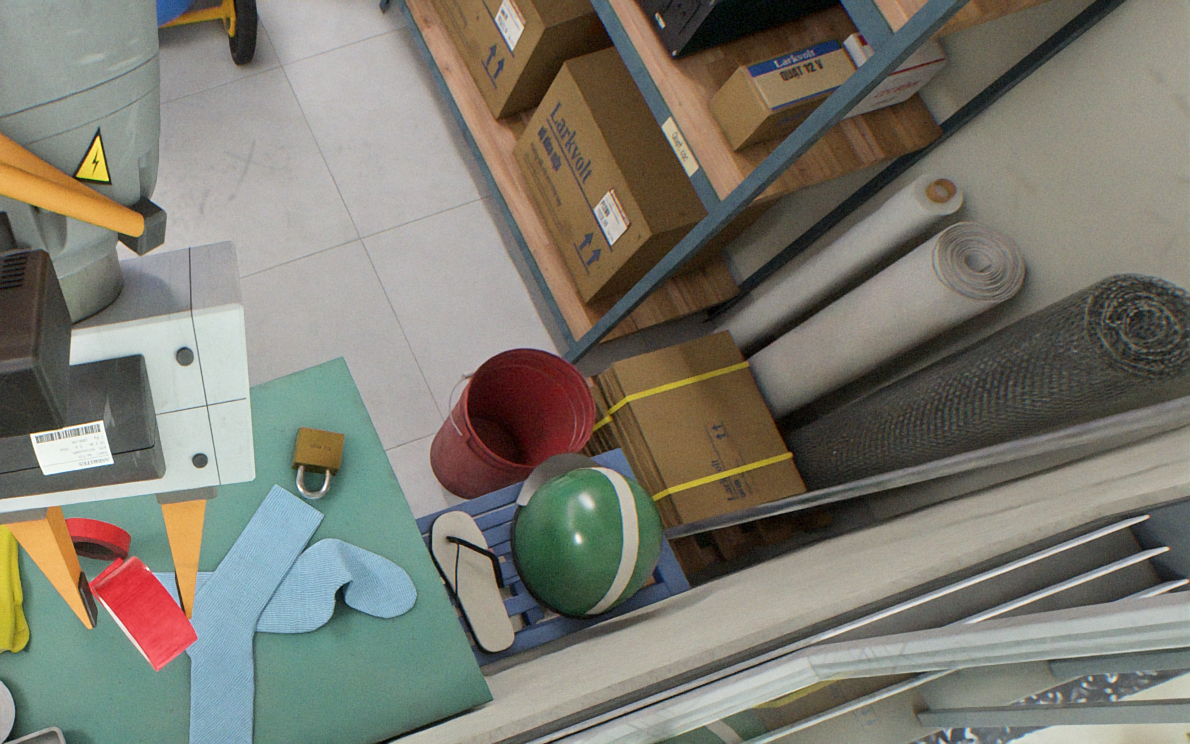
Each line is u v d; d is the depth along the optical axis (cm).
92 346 21.9
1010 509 76.1
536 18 149.8
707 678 49.5
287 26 187.9
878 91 116.4
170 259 24.3
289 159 181.2
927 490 141.9
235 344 21.7
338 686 68.7
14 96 15.5
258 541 70.8
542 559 105.8
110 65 16.2
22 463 23.1
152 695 68.7
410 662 69.0
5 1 14.3
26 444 22.6
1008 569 50.5
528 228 166.2
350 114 183.3
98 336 21.6
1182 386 105.7
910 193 117.6
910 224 119.4
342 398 73.7
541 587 108.1
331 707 68.3
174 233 177.9
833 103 100.4
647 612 124.7
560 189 158.9
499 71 164.4
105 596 34.2
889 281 120.8
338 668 69.0
